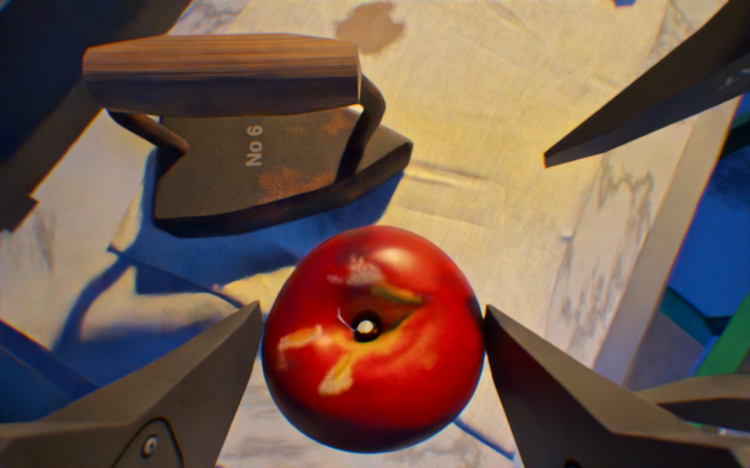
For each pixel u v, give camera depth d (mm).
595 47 303
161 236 263
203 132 243
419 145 282
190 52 161
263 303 254
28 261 258
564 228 270
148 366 86
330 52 165
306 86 166
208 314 253
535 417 93
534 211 272
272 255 261
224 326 105
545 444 89
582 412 76
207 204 232
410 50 300
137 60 161
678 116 103
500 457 237
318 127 245
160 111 172
